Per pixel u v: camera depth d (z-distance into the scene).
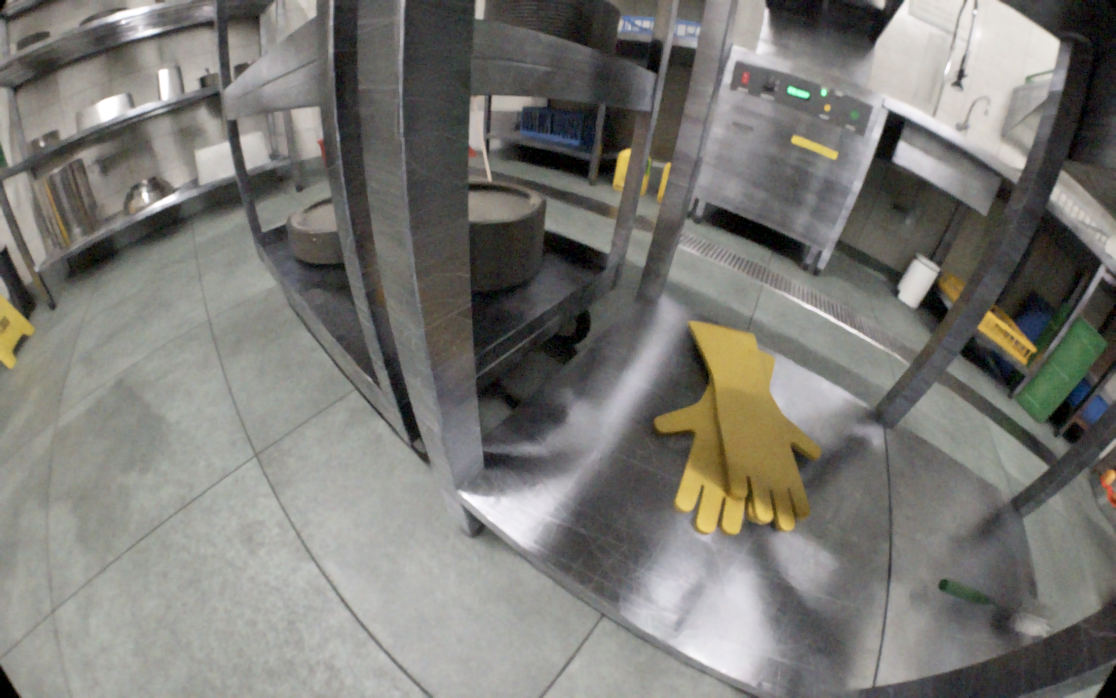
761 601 0.227
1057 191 0.550
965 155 0.690
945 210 1.137
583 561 0.258
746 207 1.364
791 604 0.222
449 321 0.188
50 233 0.480
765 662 0.183
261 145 1.459
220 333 0.629
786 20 1.170
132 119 0.702
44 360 0.361
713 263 1.217
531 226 0.517
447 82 0.113
